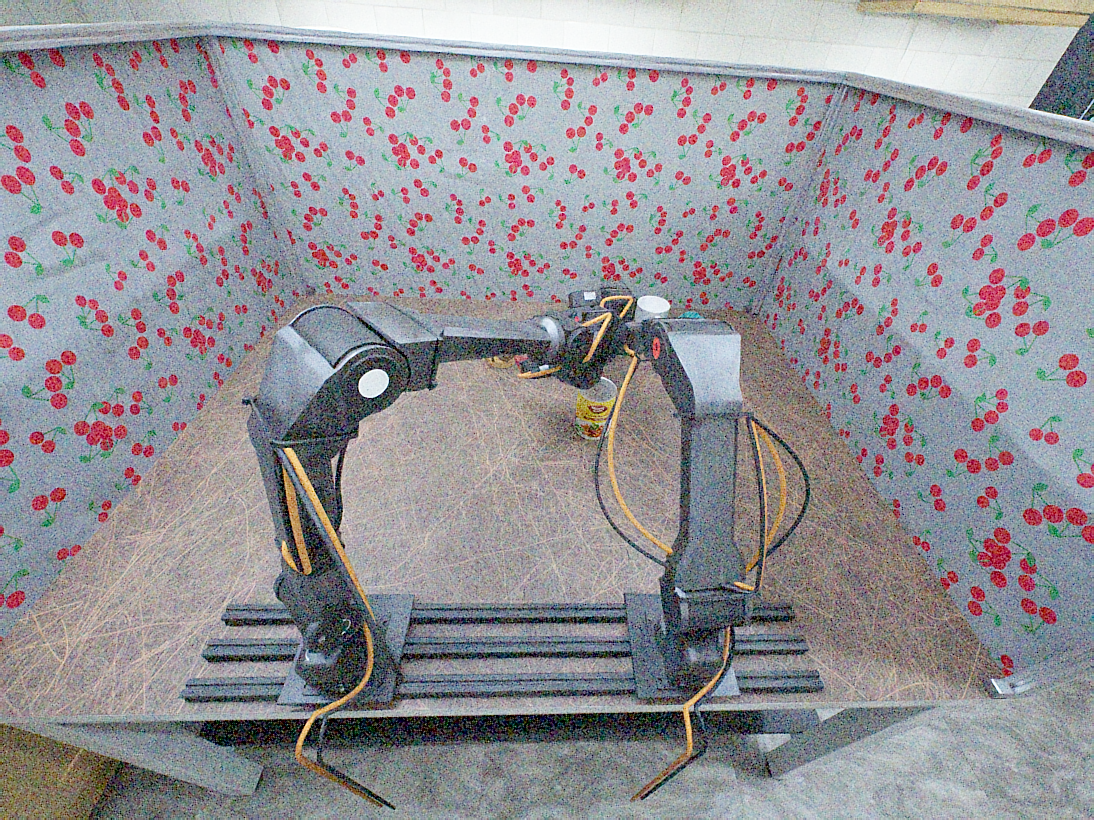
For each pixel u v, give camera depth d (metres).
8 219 0.547
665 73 0.918
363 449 0.818
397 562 0.660
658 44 1.461
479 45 0.864
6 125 0.542
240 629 0.578
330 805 0.979
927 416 0.723
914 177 0.760
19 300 0.560
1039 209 0.568
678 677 0.510
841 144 0.949
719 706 0.556
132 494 0.717
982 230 0.641
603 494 0.777
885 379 0.813
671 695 0.530
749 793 1.040
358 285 1.216
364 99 0.933
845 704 0.568
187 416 0.834
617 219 1.117
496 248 1.158
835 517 0.772
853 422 0.892
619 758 1.073
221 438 0.816
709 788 1.042
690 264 1.204
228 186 0.928
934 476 0.708
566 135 0.989
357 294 1.234
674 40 1.456
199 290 0.856
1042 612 0.553
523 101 0.944
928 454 0.720
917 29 1.454
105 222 0.668
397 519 0.714
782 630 0.621
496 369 1.022
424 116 0.956
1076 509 0.521
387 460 0.803
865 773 1.082
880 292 0.830
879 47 1.484
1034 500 0.565
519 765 1.051
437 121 0.963
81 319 0.637
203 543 0.663
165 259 0.777
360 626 0.474
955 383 0.676
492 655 0.567
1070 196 0.535
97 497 0.667
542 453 0.839
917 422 0.742
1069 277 0.534
